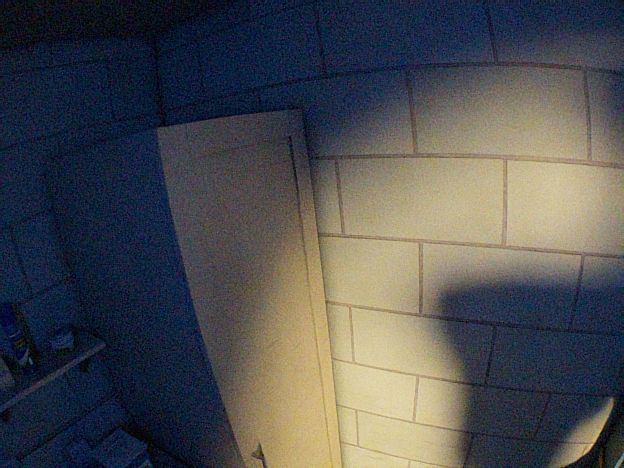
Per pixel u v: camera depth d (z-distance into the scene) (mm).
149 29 1109
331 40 897
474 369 1009
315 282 1136
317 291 1151
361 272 1105
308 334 1141
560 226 756
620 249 673
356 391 1282
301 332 1105
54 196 951
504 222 838
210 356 777
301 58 960
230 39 1047
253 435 920
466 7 687
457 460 1153
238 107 1125
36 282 942
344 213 1068
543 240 792
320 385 1239
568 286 785
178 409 963
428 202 928
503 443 1027
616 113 580
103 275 913
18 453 819
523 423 965
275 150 934
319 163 1053
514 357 927
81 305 1087
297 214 1041
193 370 826
